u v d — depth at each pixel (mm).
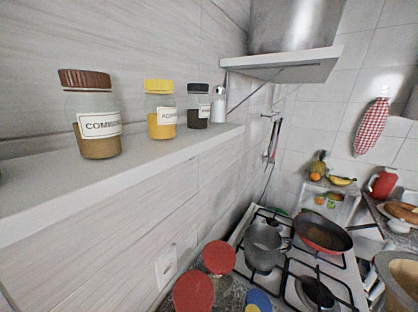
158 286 445
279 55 378
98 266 287
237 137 727
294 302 598
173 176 410
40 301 227
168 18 297
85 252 262
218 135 289
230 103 592
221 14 430
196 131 311
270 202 2081
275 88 1096
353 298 619
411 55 1178
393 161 1372
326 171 1645
